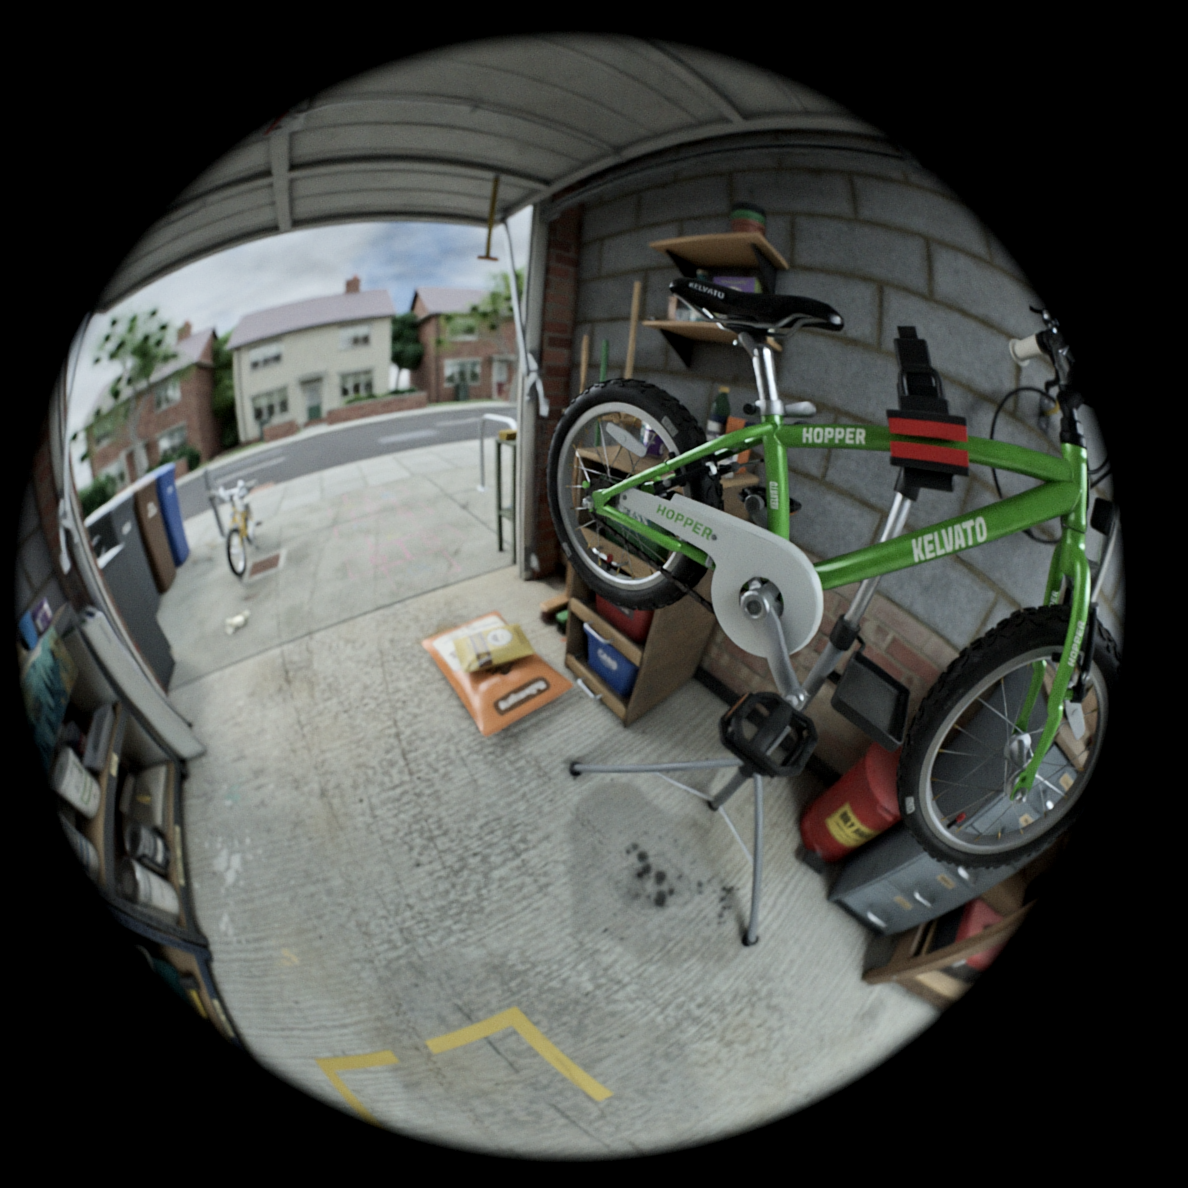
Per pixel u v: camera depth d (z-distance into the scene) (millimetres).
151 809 399
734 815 958
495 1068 253
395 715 1222
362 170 387
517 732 1231
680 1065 248
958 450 144
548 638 1675
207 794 676
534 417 1569
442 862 795
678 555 491
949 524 183
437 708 1280
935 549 199
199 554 2159
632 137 388
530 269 1119
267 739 984
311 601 1750
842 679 516
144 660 783
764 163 346
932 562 583
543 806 997
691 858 844
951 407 395
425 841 841
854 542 786
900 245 246
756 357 293
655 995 475
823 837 744
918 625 653
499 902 717
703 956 563
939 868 299
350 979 393
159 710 597
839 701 481
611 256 1027
